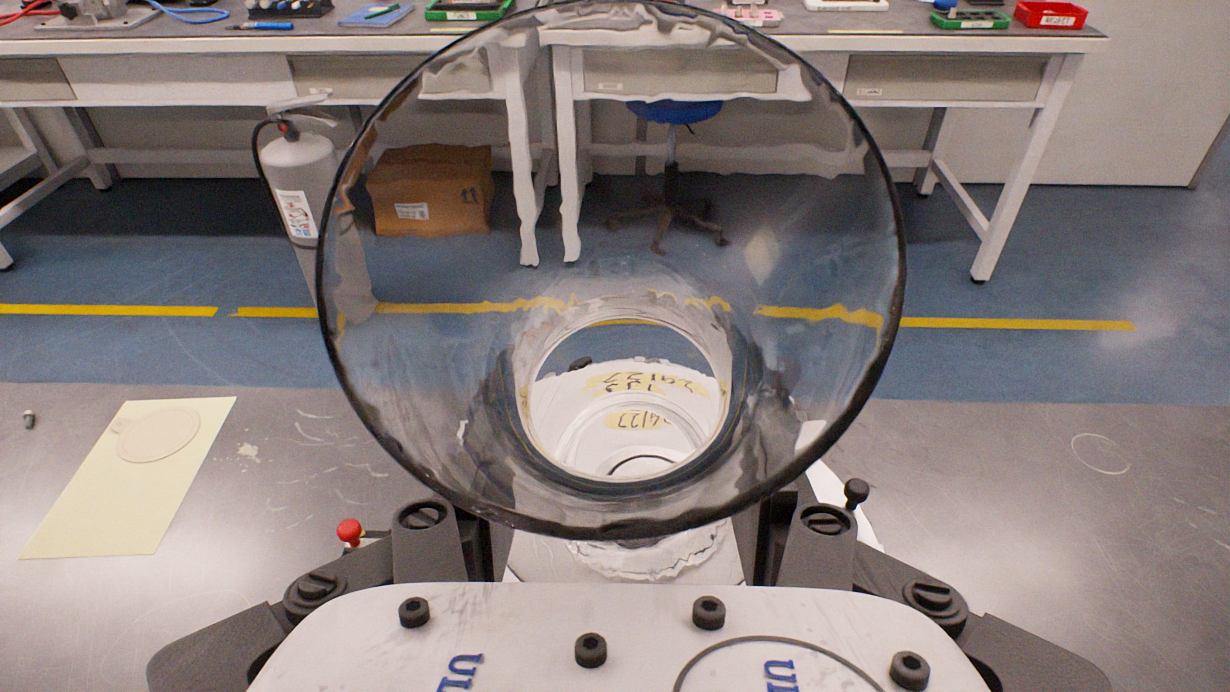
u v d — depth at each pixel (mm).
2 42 1917
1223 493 660
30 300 2385
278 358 2129
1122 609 571
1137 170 2868
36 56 1984
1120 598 579
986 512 648
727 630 91
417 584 103
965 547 620
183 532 642
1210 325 2197
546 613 95
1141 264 2470
